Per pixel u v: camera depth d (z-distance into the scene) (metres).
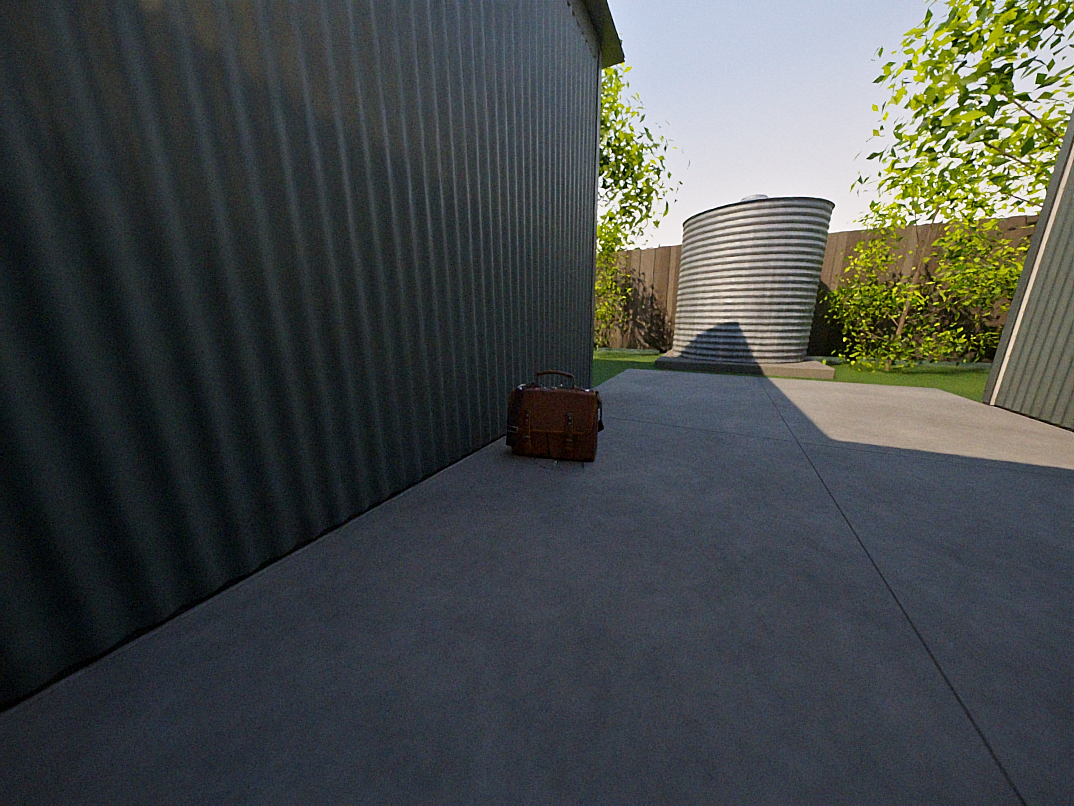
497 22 1.434
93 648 0.621
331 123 0.889
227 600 0.771
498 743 0.512
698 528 1.032
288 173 0.817
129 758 0.495
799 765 0.486
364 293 1.032
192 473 0.724
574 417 1.445
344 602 0.765
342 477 1.031
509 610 0.744
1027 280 2.265
